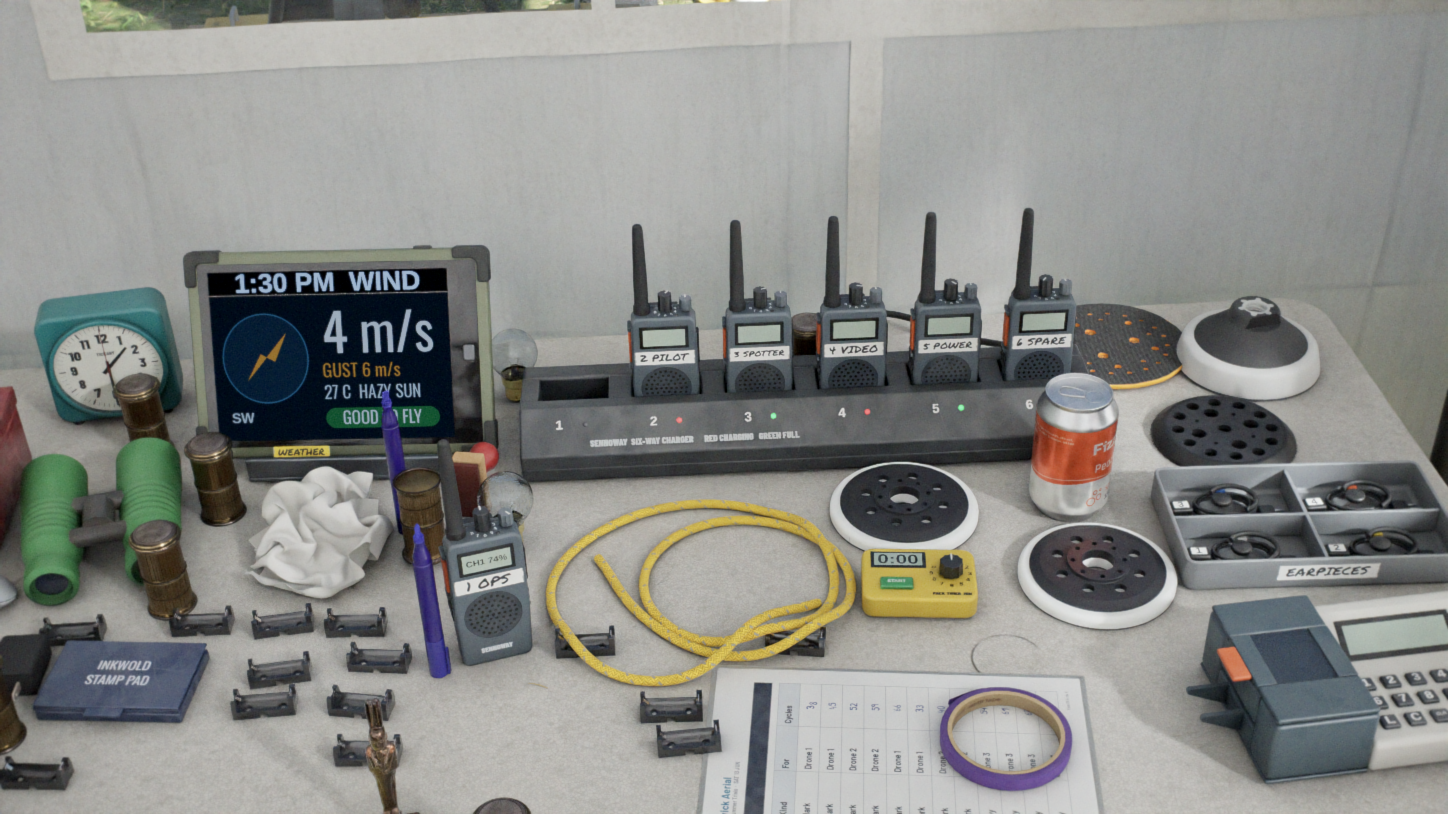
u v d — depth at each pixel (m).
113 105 1.650
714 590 1.394
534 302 1.803
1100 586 1.362
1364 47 1.707
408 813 1.177
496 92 1.671
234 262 1.505
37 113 1.648
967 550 1.429
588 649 1.328
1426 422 1.972
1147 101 1.723
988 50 1.681
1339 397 1.601
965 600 1.345
